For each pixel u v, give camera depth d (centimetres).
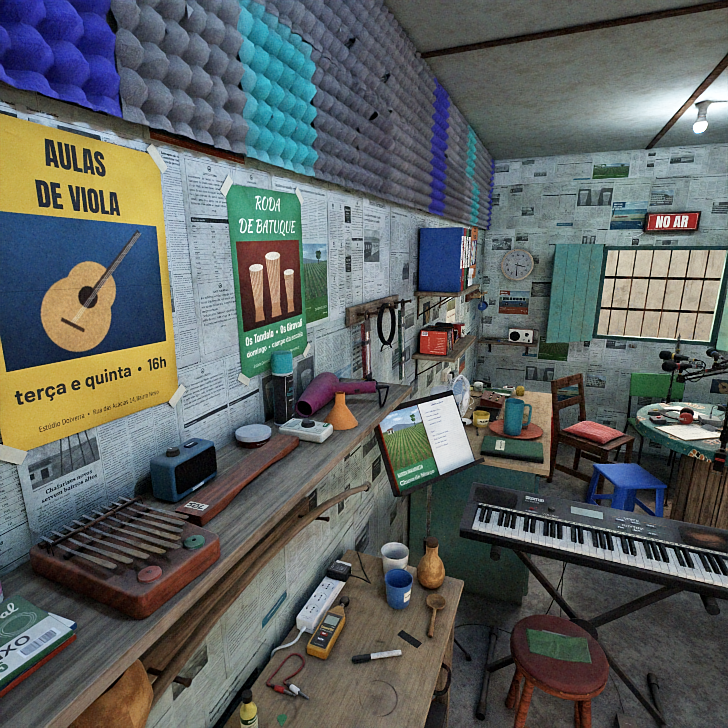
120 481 75.1
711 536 161.3
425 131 203.8
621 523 170.0
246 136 92.2
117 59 64.9
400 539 245.9
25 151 57.0
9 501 59.5
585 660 152.7
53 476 64.6
